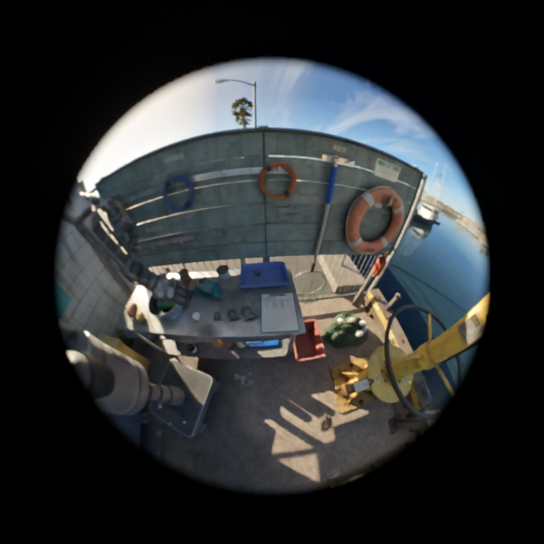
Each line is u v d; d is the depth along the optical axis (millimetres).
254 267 1184
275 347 1336
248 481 480
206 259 1143
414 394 749
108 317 1047
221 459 634
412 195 786
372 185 778
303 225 1007
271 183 782
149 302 821
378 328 1632
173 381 965
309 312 1887
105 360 298
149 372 1169
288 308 915
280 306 926
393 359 494
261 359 1448
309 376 1296
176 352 1225
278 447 768
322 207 913
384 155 605
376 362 810
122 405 280
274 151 643
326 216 912
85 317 712
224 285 1064
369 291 1766
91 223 198
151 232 886
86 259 775
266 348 1329
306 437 829
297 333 807
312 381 1253
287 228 1017
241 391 1185
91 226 200
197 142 544
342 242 1134
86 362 189
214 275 1142
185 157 590
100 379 215
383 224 1009
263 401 1118
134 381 404
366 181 762
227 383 1236
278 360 1440
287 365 1396
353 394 1027
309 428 895
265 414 1020
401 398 351
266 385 1240
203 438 772
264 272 1159
